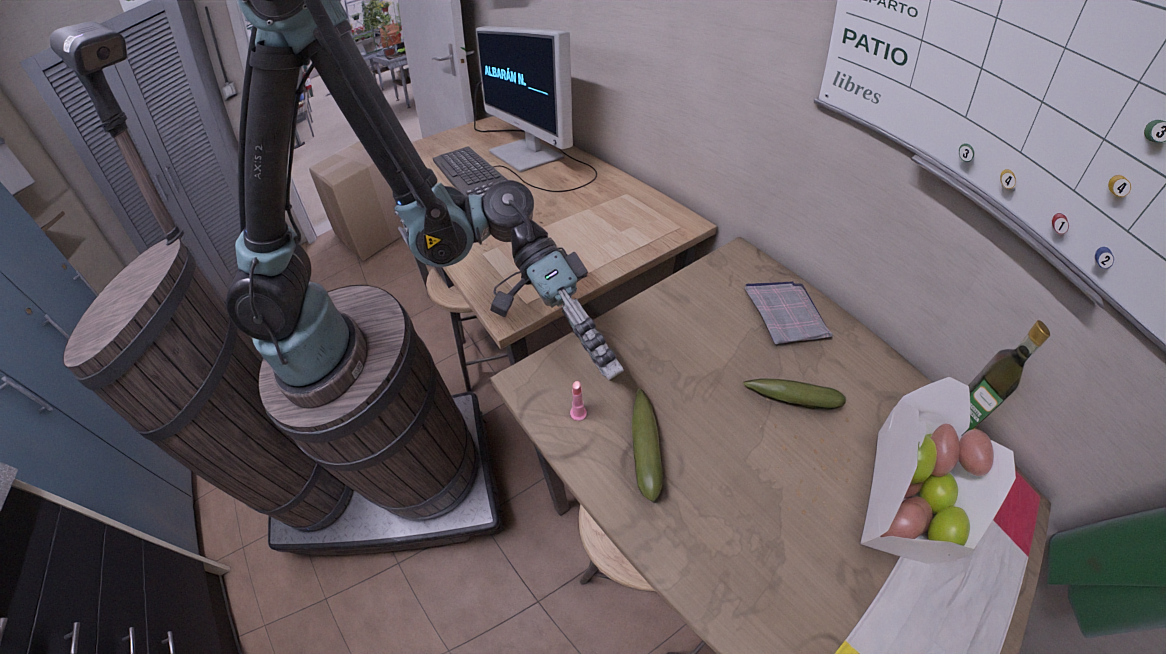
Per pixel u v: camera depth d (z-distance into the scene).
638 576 0.630
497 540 1.065
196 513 0.913
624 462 0.510
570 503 1.159
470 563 1.006
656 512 0.460
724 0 0.579
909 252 0.541
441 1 1.190
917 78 0.376
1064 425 0.313
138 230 1.059
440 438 0.803
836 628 0.318
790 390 0.544
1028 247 0.330
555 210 0.954
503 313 0.514
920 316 0.564
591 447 0.526
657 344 0.652
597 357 0.502
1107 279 0.213
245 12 0.199
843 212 0.629
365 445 0.615
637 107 0.942
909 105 0.413
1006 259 0.373
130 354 0.321
